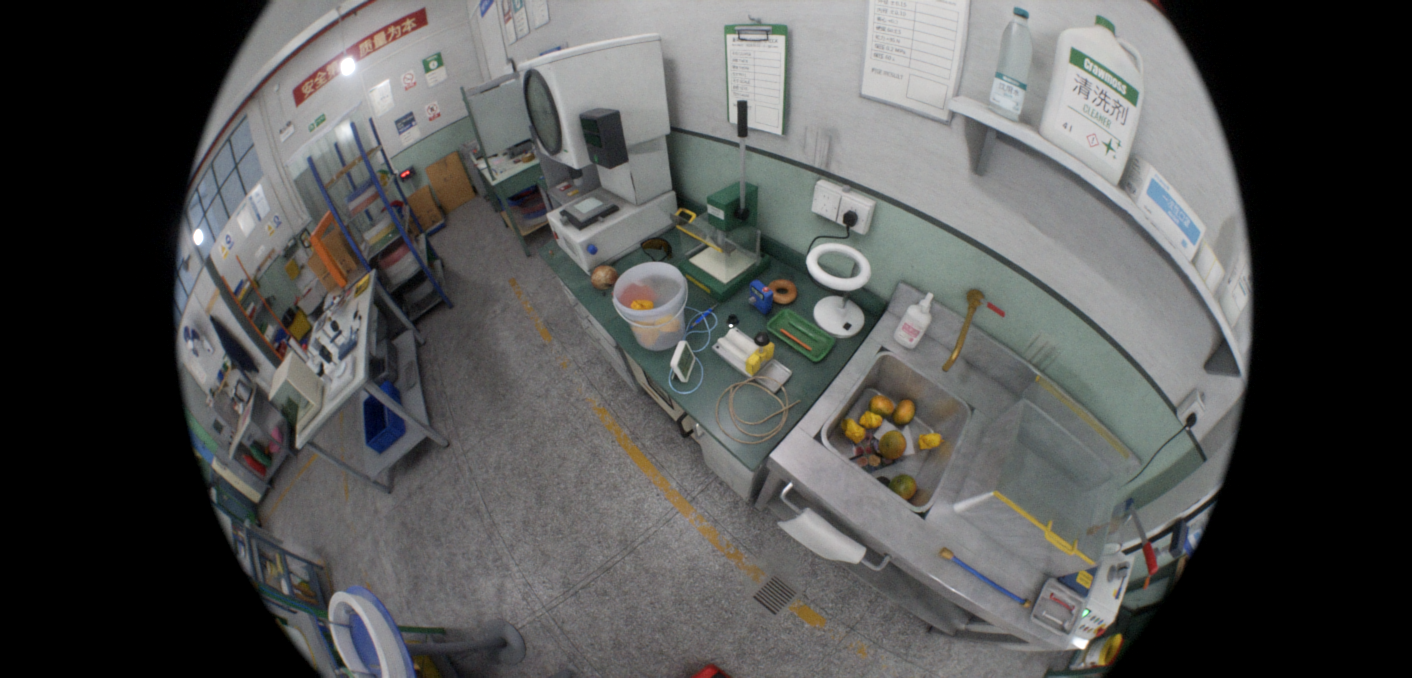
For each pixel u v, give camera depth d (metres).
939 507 0.538
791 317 1.010
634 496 1.351
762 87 0.811
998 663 0.430
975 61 0.401
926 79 0.506
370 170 1.276
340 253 1.453
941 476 0.592
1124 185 0.234
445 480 1.312
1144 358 0.296
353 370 0.900
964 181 0.583
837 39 0.594
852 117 0.708
